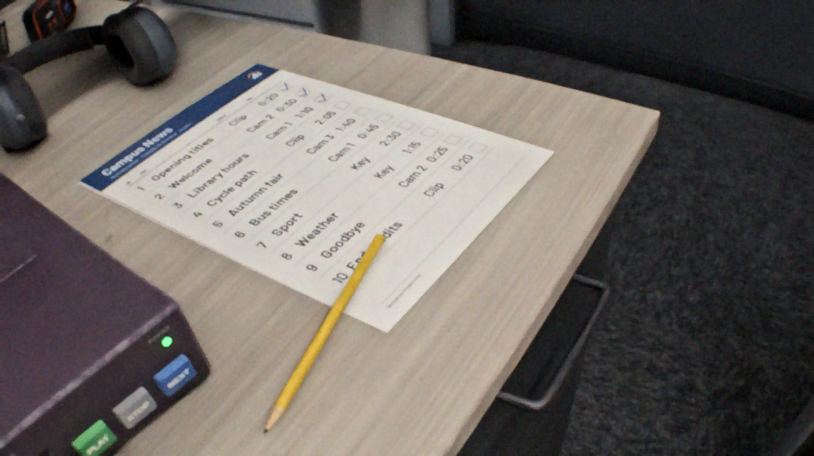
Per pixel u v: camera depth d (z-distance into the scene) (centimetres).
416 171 53.2
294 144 56.8
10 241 40.1
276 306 44.6
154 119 61.4
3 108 54.2
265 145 57.0
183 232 50.1
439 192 51.3
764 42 169.3
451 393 39.1
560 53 204.7
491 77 62.4
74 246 39.5
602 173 51.9
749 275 138.4
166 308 35.6
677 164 165.6
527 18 203.2
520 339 41.5
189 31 73.9
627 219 153.0
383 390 39.5
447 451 36.6
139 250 49.1
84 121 62.4
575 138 55.2
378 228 49.0
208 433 38.0
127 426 35.7
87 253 39.0
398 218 49.6
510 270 45.5
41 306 36.2
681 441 112.8
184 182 54.3
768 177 160.2
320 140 56.9
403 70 64.2
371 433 37.5
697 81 187.3
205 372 39.9
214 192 53.1
